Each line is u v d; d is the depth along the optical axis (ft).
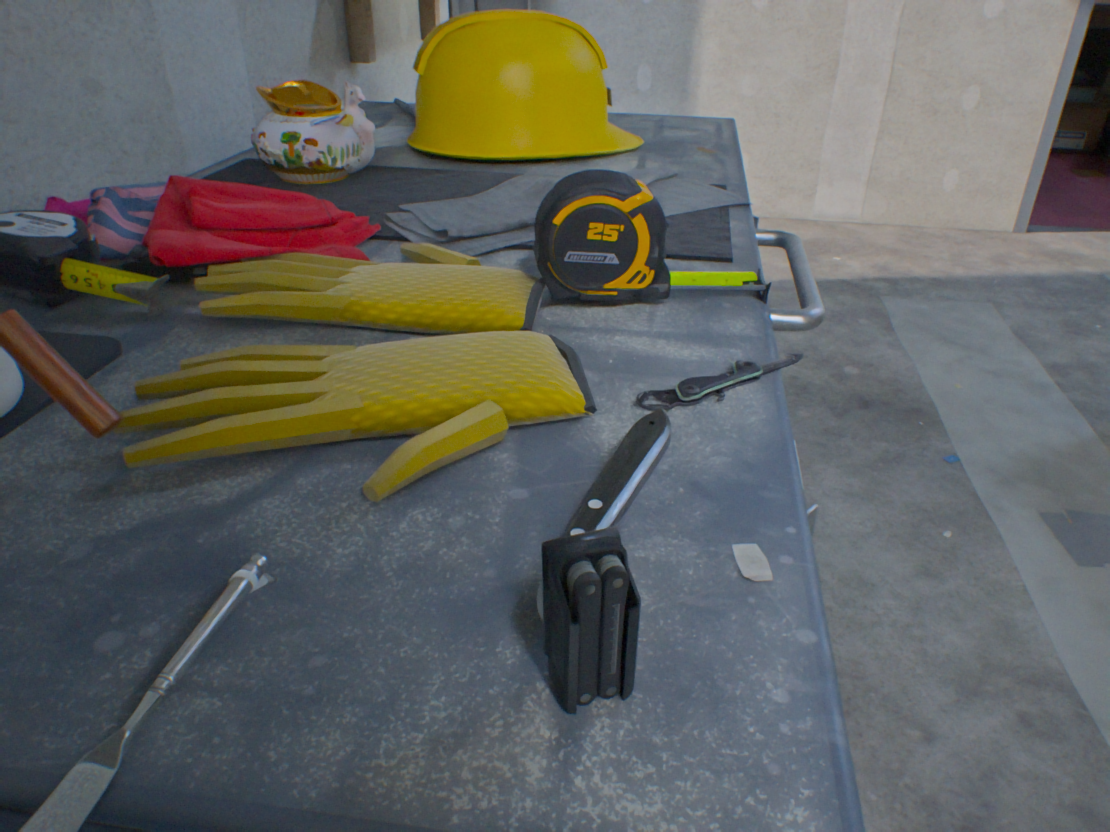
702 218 2.535
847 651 4.179
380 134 3.609
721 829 0.787
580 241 1.799
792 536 1.185
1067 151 15.007
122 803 0.800
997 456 5.848
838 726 0.898
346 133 2.726
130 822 0.798
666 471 1.326
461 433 1.292
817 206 10.858
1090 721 3.829
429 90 3.118
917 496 5.394
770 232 2.777
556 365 1.506
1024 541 5.001
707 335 1.799
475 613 1.034
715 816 0.799
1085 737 3.749
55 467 1.297
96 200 2.239
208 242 1.962
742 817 0.799
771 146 10.571
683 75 10.301
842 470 5.645
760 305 1.959
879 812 3.398
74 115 2.791
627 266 1.842
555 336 1.776
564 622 0.830
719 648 0.992
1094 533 5.081
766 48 10.025
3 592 1.048
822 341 7.519
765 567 1.119
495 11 3.183
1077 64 17.780
